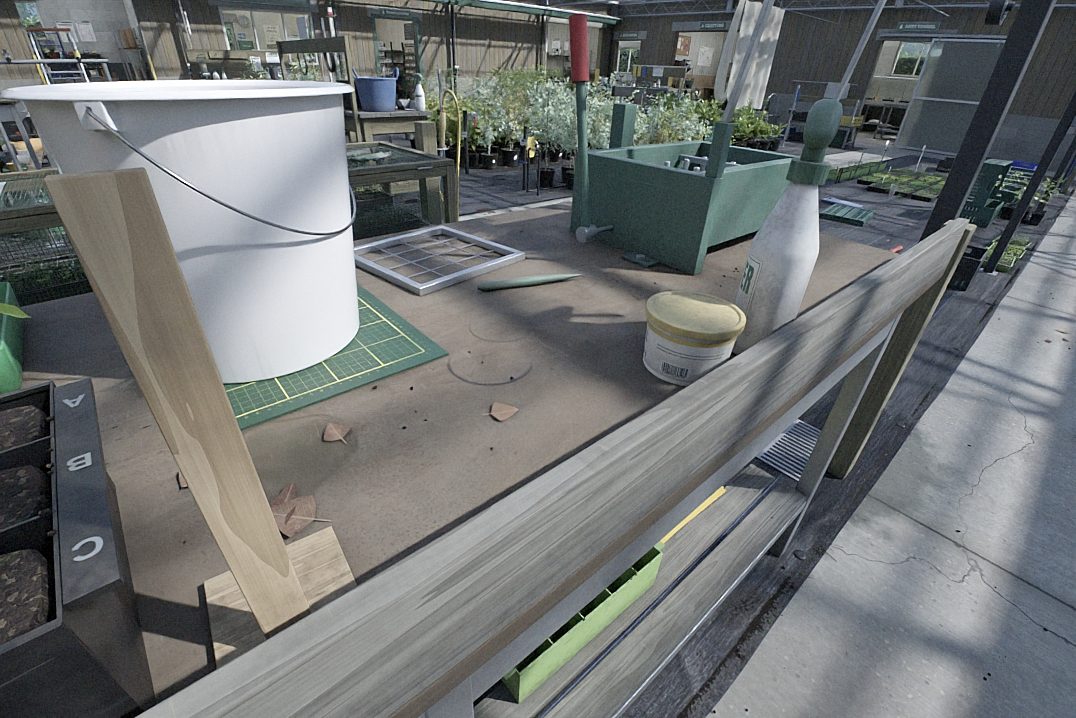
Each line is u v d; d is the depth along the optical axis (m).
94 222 0.134
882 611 1.192
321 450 0.406
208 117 0.348
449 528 0.343
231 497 0.198
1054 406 2.003
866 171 6.656
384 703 0.231
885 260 0.900
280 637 0.186
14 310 0.267
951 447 1.751
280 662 0.178
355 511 0.353
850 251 0.938
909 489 1.561
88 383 0.310
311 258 0.458
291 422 0.436
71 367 0.498
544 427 0.443
